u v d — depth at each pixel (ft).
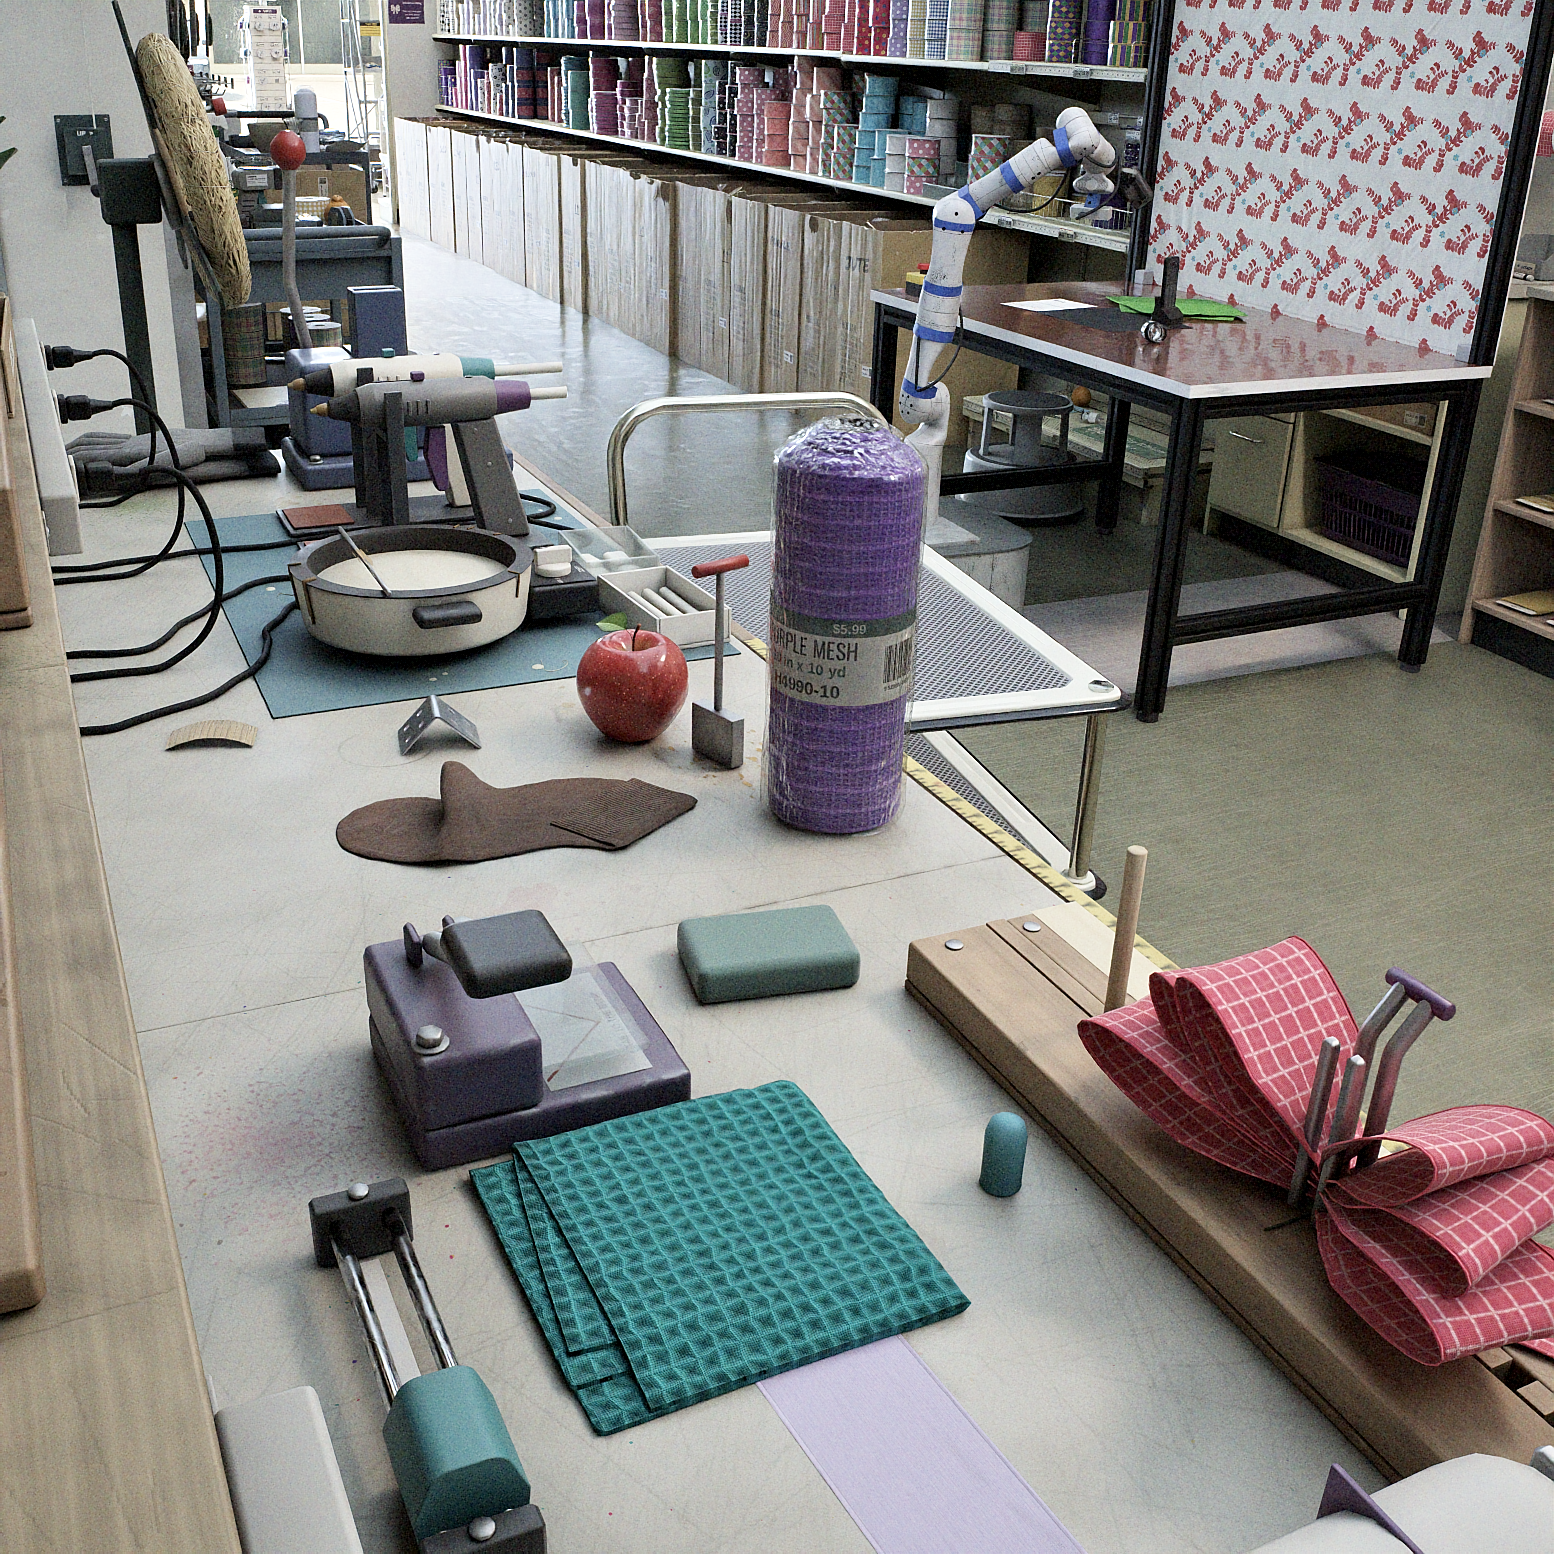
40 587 2.649
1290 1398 1.987
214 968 2.812
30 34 10.290
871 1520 1.804
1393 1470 1.861
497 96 33.533
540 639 4.341
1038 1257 2.213
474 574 4.342
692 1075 2.576
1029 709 6.122
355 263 12.301
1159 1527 1.805
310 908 3.014
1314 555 14.990
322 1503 1.112
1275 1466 1.888
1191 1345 2.067
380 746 3.691
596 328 25.847
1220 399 10.705
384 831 3.287
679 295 23.278
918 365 11.783
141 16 10.529
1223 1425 1.945
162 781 3.487
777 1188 2.279
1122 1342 2.070
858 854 3.285
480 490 5.001
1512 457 12.769
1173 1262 2.210
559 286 27.926
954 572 7.595
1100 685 6.267
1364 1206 1.933
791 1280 2.109
